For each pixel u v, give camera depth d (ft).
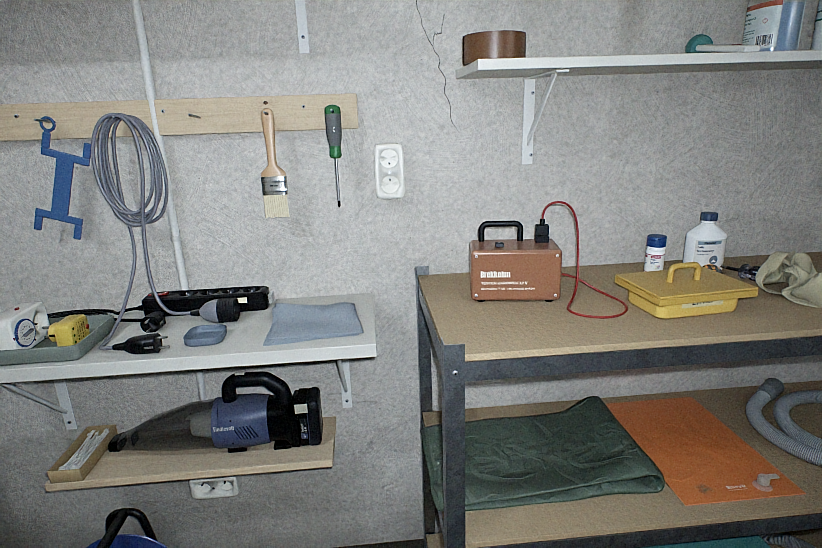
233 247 3.802
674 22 3.625
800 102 3.874
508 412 4.239
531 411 4.242
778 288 3.385
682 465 3.523
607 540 3.040
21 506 4.265
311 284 3.939
